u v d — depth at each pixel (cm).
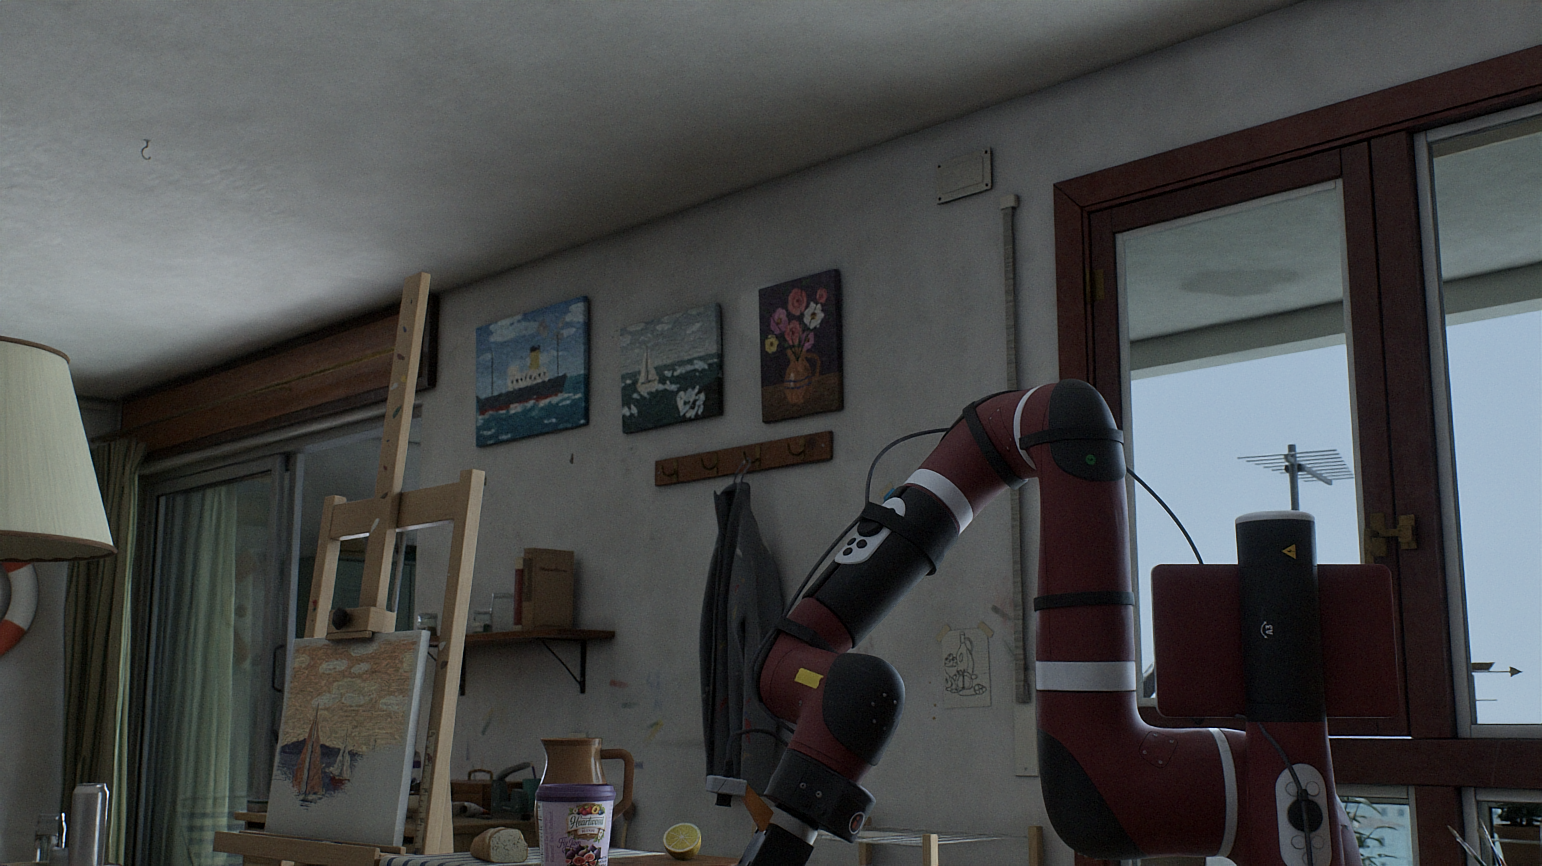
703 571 422.4
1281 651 164.7
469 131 386.8
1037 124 360.6
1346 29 309.2
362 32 331.2
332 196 434.9
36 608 674.0
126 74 352.8
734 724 388.1
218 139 392.3
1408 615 286.2
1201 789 167.3
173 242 477.0
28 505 217.6
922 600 367.5
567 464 470.8
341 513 321.1
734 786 160.4
